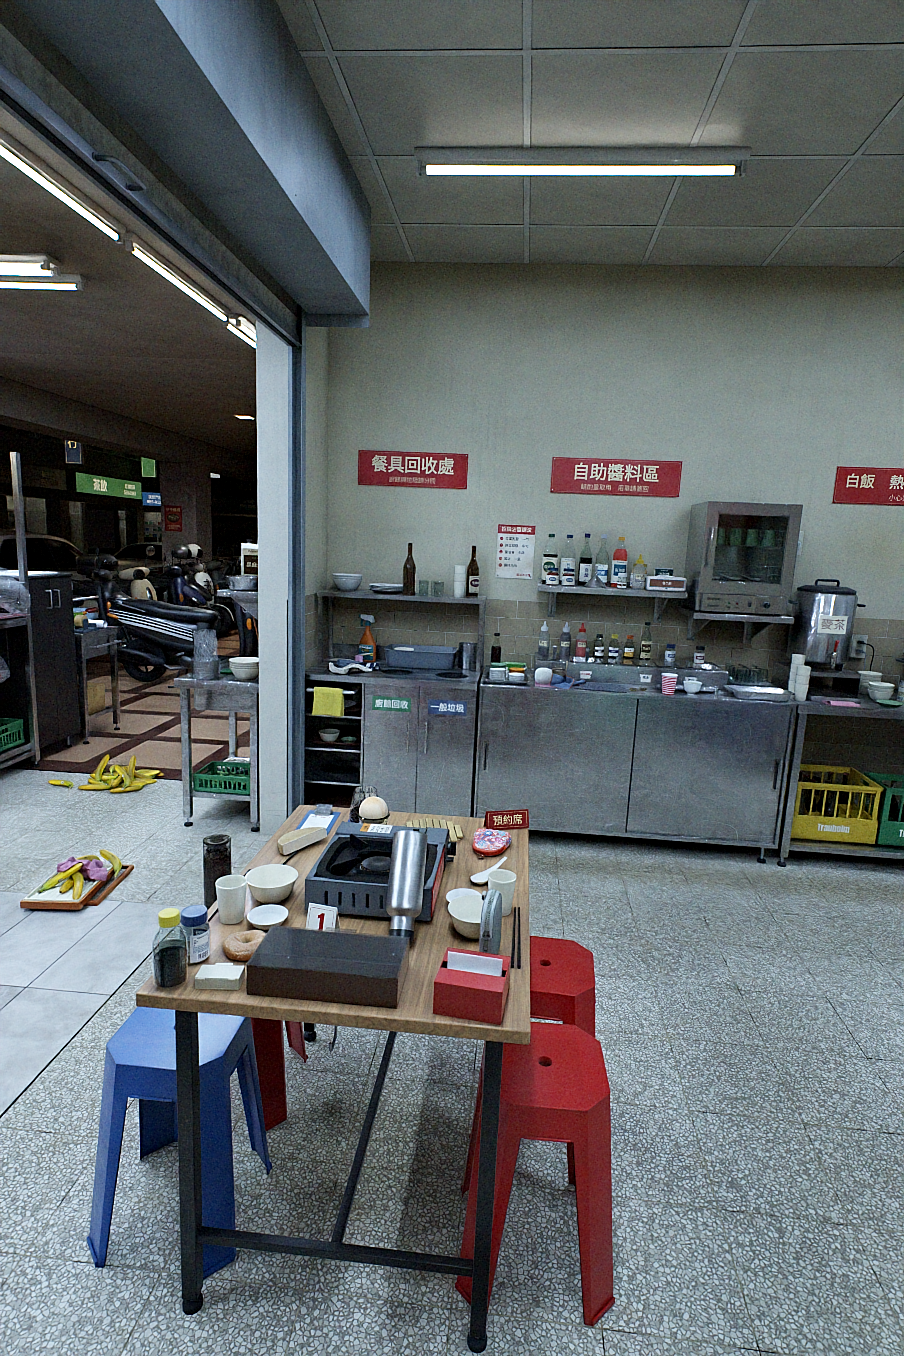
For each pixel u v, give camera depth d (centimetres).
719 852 382.8
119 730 560.2
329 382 401.8
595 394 390.6
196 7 159.0
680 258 367.5
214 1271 155.3
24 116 154.9
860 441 383.1
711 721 359.5
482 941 137.5
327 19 209.8
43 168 300.7
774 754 359.6
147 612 702.3
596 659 397.7
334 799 404.5
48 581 472.3
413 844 150.7
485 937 136.5
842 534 392.2
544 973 188.3
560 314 385.0
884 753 411.3
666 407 388.6
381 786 380.3
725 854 380.6
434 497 407.9
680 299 378.6
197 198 232.6
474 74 231.0
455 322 390.4
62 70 166.8
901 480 384.3
